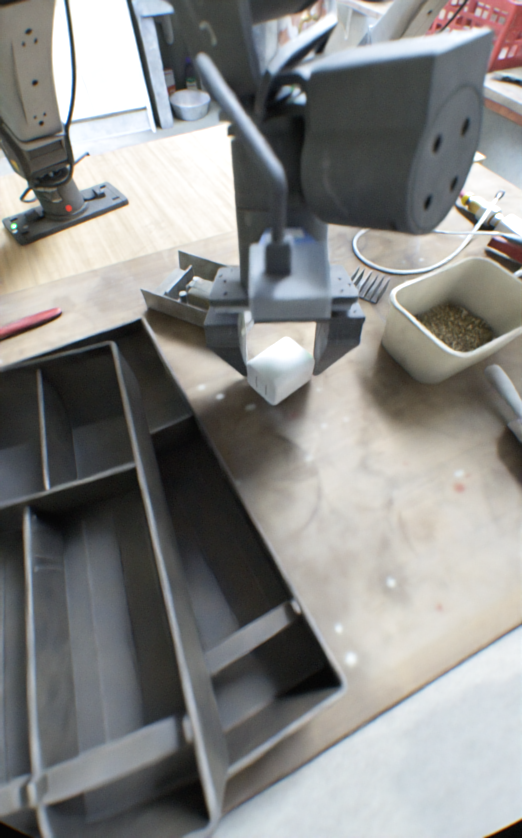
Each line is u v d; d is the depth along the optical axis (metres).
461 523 0.284
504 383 0.323
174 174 0.625
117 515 0.232
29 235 0.522
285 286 0.149
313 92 0.146
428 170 0.142
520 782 0.134
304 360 0.315
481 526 0.283
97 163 0.645
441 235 0.473
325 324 0.259
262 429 0.327
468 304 0.380
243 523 0.282
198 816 0.137
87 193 0.578
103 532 0.226
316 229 0.212
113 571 0.215
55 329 0.390
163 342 0.380
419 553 0.273
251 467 0.309
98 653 0.193
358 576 0.265
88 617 0.202
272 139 0.177
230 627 0.246
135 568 0.215
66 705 0.175
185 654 0.158
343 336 0.252
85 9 1.796
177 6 0.151
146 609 0.204
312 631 0.210
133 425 0.214
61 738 0.163
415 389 0.349
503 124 1.337
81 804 0.160
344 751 0.212
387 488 0.299
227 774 0.171
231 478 0.245
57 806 0.145
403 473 0.306
